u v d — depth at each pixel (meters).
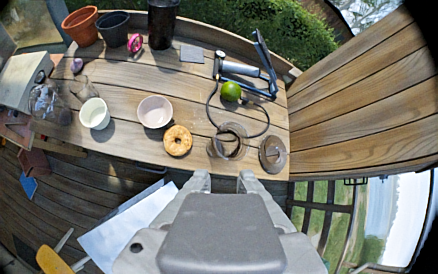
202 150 0.434
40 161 0.669
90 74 0.367
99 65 0.382
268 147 0.511
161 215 0.087
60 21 0.266
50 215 0.713
